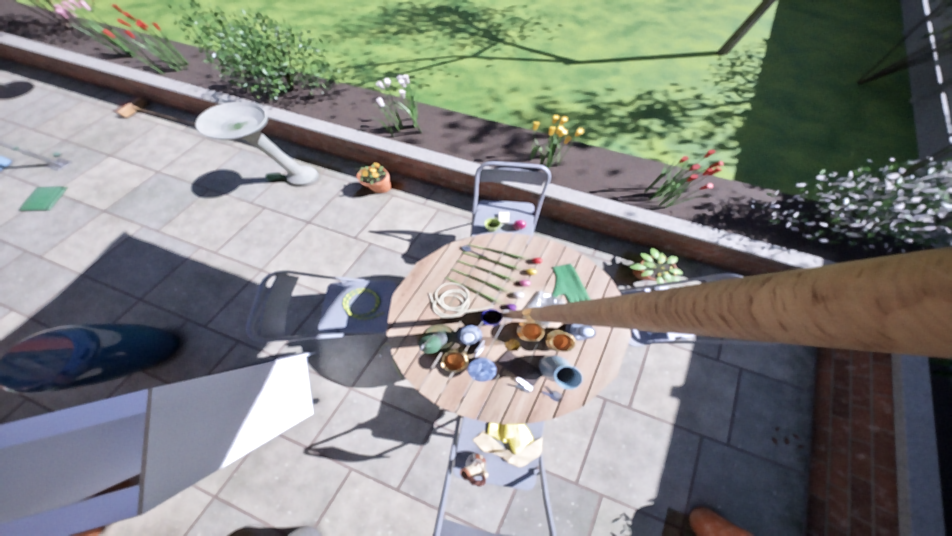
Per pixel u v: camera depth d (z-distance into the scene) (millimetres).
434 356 903
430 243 1859
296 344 1580
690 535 1239
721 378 1513
